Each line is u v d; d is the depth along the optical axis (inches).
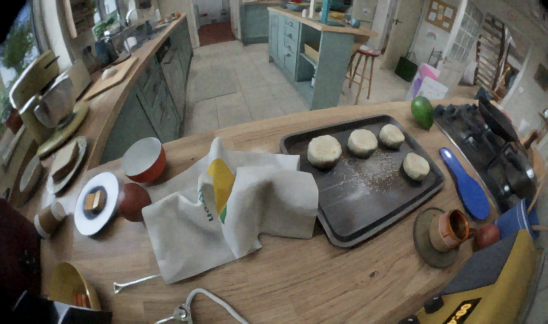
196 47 129.64
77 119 15.38
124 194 8.69
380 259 9.51
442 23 70.15
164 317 6.86
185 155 13.57
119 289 7.06
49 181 9.99
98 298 5.74
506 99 49.80
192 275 8.30
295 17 55.27
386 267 9.19
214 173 9.72
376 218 11.02
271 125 15.81
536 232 4.59
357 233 10.30
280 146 13.55
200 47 129.91
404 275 8.79
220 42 135.76
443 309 5.00
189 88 85.93
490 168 13.29
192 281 8.42
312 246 10.05
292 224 10.00
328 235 9.83
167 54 49.91
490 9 29.69
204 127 67.56
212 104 76.63
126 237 9.30
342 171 13.13
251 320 7.48
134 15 55.51
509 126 16.85
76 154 12.39
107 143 18.18
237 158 13.04
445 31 71.82
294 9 61.44
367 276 8.94
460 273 7.01
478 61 115.92
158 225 8.41
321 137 13.41
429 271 8.73
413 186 12.55
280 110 74.69
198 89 84.55
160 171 11.33
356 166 13.46
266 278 8.90
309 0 109.30
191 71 99.12
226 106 75.69
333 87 65.17
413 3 72.69
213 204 10.21
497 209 11.03
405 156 14.37
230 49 121.98
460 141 16.36
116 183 10.91
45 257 5.92
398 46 102.02
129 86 23.13
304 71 74.54
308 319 7.61
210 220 9.45
